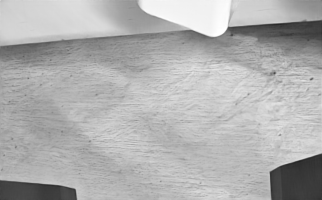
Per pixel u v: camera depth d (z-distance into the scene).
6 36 0.402
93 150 0.498
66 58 0.582
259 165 0.406
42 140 0.540
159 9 0.235
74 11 0.348
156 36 0.527
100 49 0.560
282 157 0.400
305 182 0.100
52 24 0.368
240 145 0.423
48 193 0.107
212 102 0.456
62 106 0.549
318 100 0.407
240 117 0.435
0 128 0.584
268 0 0.281
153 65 0.510
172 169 0.444
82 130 0.518
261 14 0.291
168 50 0.510
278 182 0.116
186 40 0.504
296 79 0.425
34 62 0.608
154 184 0.446
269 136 0.414
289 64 0.435
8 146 0.563
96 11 0.340
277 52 0.446
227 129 0.435
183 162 0.442
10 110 0.590
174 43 0.510
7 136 0.571
